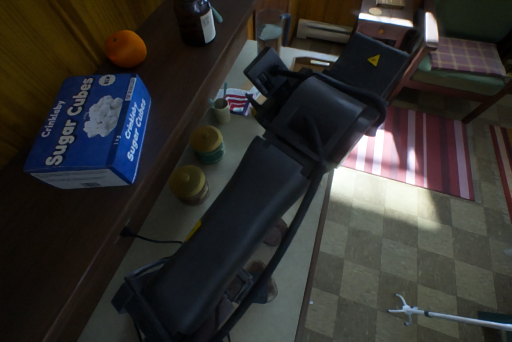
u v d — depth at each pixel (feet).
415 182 5.619
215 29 1.568
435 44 5.001
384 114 0.646
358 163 5.891
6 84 1.012
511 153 5.974
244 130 2.791
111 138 0.929
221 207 0.596
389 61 0.664
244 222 0.572
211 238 0.592
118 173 0.917
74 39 1.229
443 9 5.670
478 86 5.426
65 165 0.873
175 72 1.369
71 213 0.965
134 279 0.666
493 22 5.541
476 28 5.726
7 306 0.807
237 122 2.851
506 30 5.628
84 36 1.286
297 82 0.985
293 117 0.563
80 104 1.020
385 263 4.782
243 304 0.500
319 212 2.295
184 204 2.354
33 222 0.948
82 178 0.927
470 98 5.813
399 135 6.288
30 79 1.092
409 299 4.470
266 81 0.879
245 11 1.667
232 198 0.591
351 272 4.710
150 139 1.139
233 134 2.764
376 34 6.053
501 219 5.182
